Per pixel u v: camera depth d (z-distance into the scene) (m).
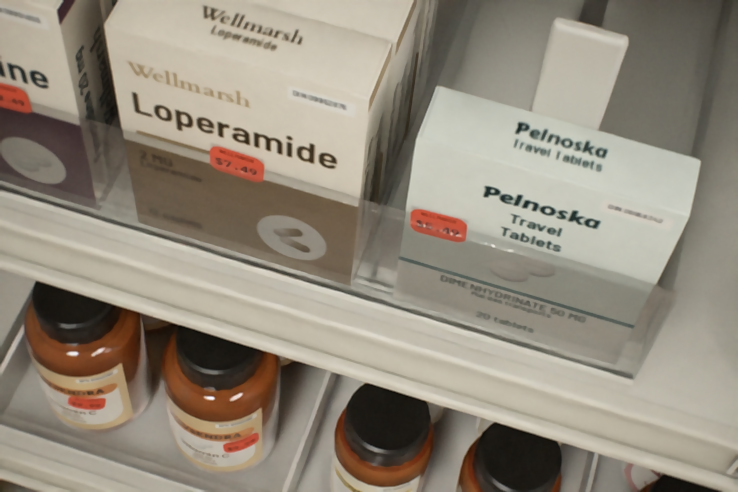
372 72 0.370
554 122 0.379
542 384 0.443
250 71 0.371
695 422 0.439
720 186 0.497
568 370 0.448
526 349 0.447
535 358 0.449
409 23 0.391
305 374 0.705
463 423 0.695
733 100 0.522
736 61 0.534
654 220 0.371
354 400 0.599
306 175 0.406
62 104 0.415
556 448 0.592
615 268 0.396
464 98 0.382
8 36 0.393
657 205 0.365
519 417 0.467
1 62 0.406
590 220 0.380
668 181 0.370
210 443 0.627
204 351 0.587
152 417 0.684
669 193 0.368
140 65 0.384
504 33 0.528
